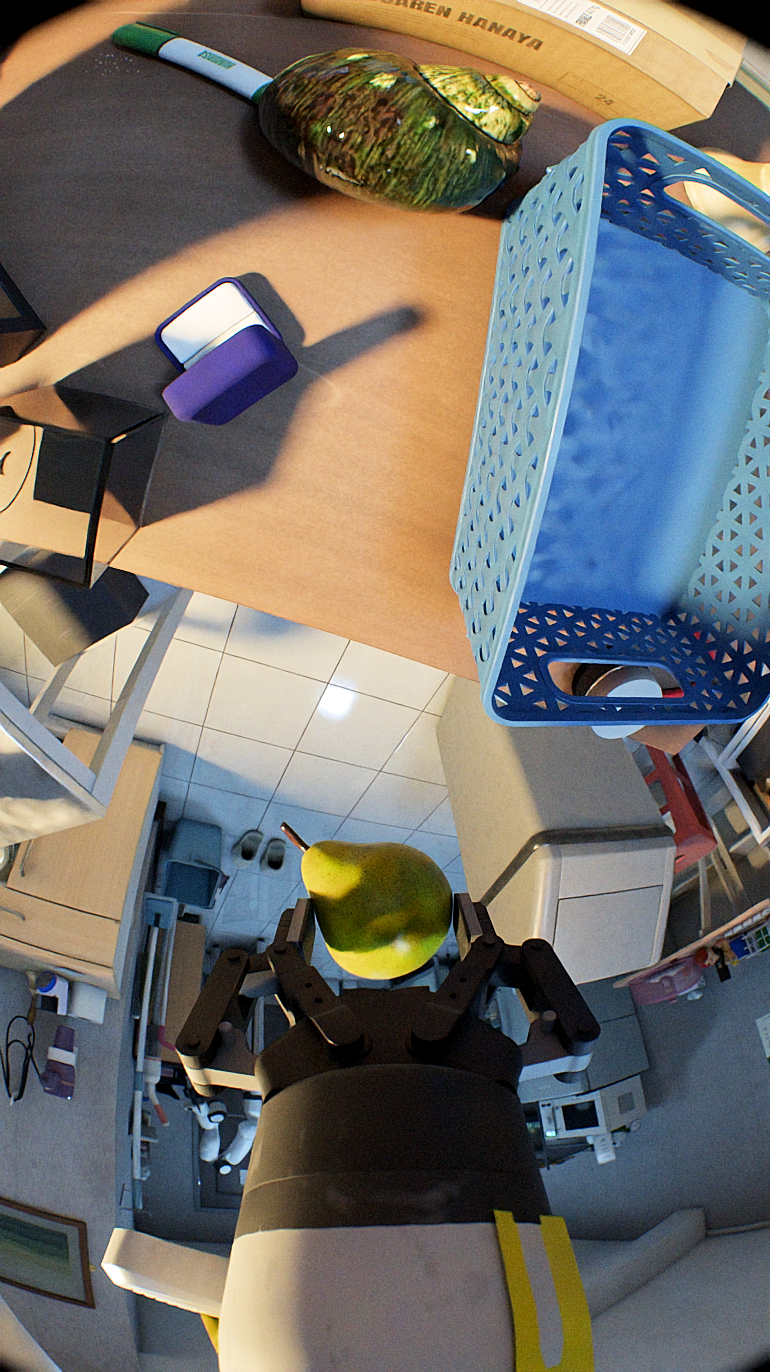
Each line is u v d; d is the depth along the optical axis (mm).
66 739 1221
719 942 1335
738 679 254
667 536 270
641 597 304
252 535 263
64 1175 594
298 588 291
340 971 3292
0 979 915
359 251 156
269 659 1230
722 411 205
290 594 293
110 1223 541
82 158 81
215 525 255
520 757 933
